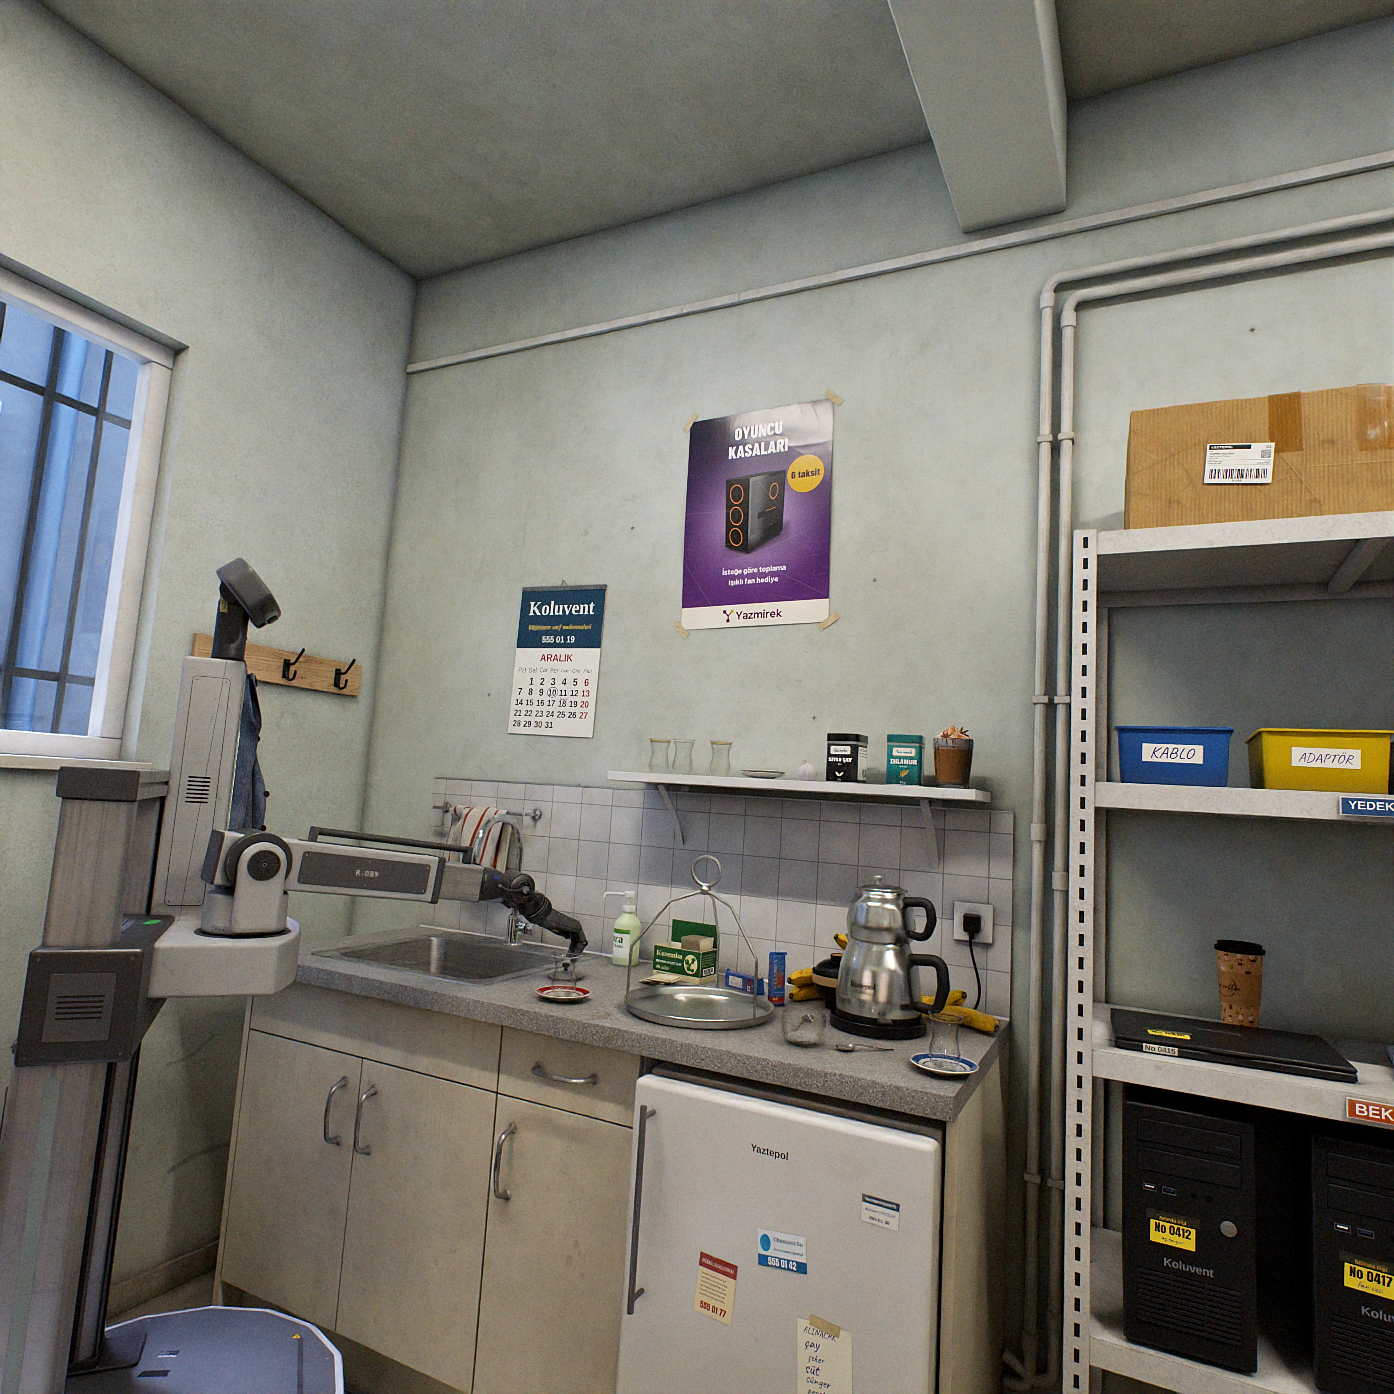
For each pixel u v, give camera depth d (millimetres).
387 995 1948
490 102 2273
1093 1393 1781
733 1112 1542
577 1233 1712
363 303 2901
